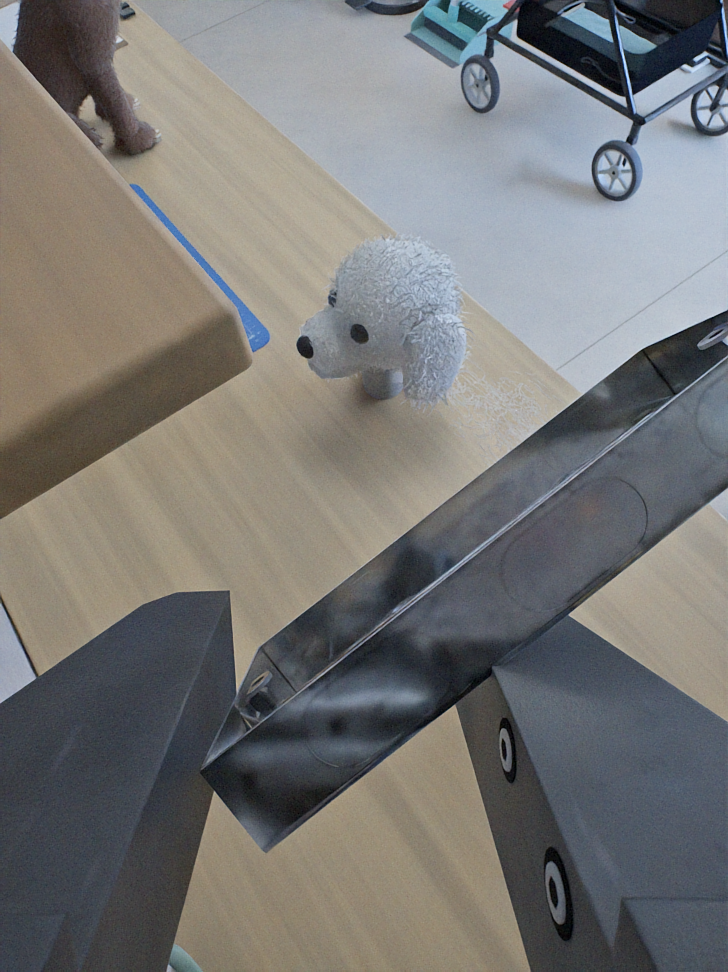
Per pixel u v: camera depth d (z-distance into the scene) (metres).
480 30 1.934
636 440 0.094
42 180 0.132
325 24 2.138
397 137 1.843
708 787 0.070
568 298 1.524
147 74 0.815
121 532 0.520
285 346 0.596
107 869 0.060
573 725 0.081
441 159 1.785
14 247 0.124
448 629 0.093
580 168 1.727
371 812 0.414
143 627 0.106
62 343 0.112
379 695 0.093
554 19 1.545
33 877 0.059
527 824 0.076
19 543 0.522
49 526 0.527
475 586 0.093
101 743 0.077
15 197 0.131
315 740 0.093
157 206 0.695
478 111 1.856
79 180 0.132
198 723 0.093
